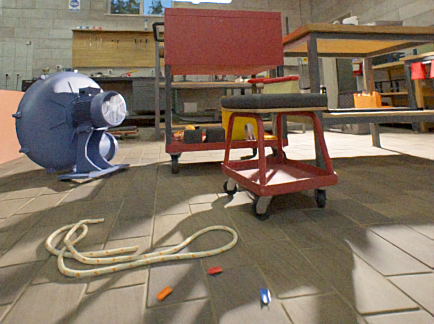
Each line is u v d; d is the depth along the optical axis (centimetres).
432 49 267.3
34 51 454.5
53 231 72.3
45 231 72.5
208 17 132.5
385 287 49.0
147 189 105.2
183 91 490.9
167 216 79.4
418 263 56.2
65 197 99.1
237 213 80.2
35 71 450.7
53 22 465.9
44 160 119.8
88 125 129.2
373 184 105.9
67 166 129.5
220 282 49.9
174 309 43.9
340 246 61.5
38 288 50.6
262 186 71.3
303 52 188.4
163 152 188.2
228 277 51.2
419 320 42.5
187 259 57.2
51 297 48.1
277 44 137.2
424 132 274.1
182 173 129.1
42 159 119.1
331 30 132.8
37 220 79.7
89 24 476.3
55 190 107.2
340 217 76.4
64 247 60.5
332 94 511.8
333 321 41.6
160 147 211.3
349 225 71.6
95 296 47.5
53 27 464.9
